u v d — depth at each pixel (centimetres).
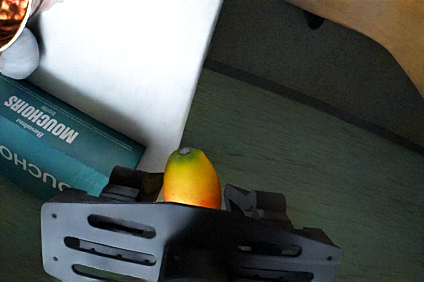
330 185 66.8
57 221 11.6
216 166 60.3
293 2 43.8
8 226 35.8
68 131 25.4
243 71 99.7
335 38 87.1
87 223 11.7
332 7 42.9
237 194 20.0
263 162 65.9
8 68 21.2
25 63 21.8
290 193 60.6
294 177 65.1
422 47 33.6
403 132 103.4
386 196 70.5
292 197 59.8
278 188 60.7
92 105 27.4
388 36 40.4
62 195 12.7
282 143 74.1
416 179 83.4
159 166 31.1
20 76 22.6
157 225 11.9
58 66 25.1
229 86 89.2
